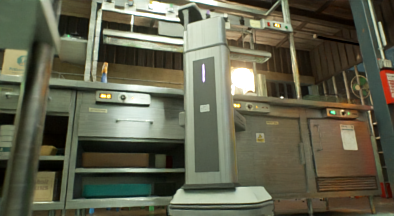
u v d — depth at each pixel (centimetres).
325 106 225.5
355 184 220.8
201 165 125.3
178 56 586.8
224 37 143.3
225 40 144.3
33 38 41.7
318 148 216.7
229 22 221.3
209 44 142.2
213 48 138.9
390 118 234.9
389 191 455.1
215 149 124.6
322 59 661.2
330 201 408.3
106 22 558.2
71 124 167.8
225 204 114.8
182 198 123.9
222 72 133.6
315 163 212.0
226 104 129.1
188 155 129.5
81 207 156.8
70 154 166.8
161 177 234.0
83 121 168.4
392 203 332.4
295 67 230.0
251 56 254.9
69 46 183.2
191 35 148.3
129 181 225.3
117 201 163.5
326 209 271.7
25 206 36.6
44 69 42.2
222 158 122.4
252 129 208.1
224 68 134.4
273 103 213.6
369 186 224.6
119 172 171.5
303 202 406.4
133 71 542.0
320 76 664.5
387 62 247.8
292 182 205.9
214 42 141.3
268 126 213.3
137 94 180.1
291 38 238.0
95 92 177.8
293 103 215.6
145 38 221.5
